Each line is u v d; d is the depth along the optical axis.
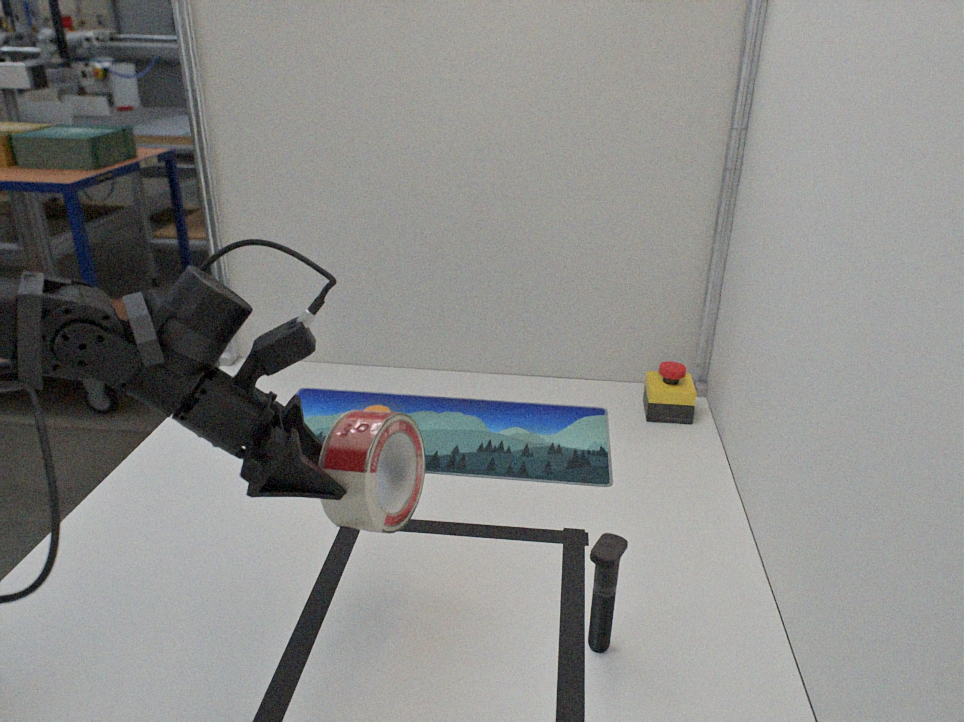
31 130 2.423
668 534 0.879
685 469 1.006
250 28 1.074
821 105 0.736
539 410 1.146
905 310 0.531
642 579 0.808
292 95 1.107
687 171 1.090
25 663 0.692
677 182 1.098
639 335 1.207
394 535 0.869
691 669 0.698
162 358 0.574
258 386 1.207
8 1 3.827
